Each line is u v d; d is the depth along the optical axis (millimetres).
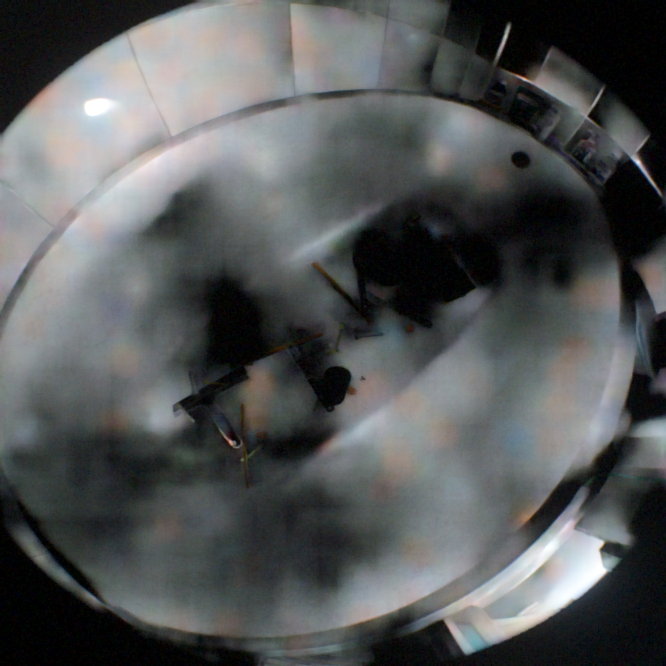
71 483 169
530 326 312
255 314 556
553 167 305
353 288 580
